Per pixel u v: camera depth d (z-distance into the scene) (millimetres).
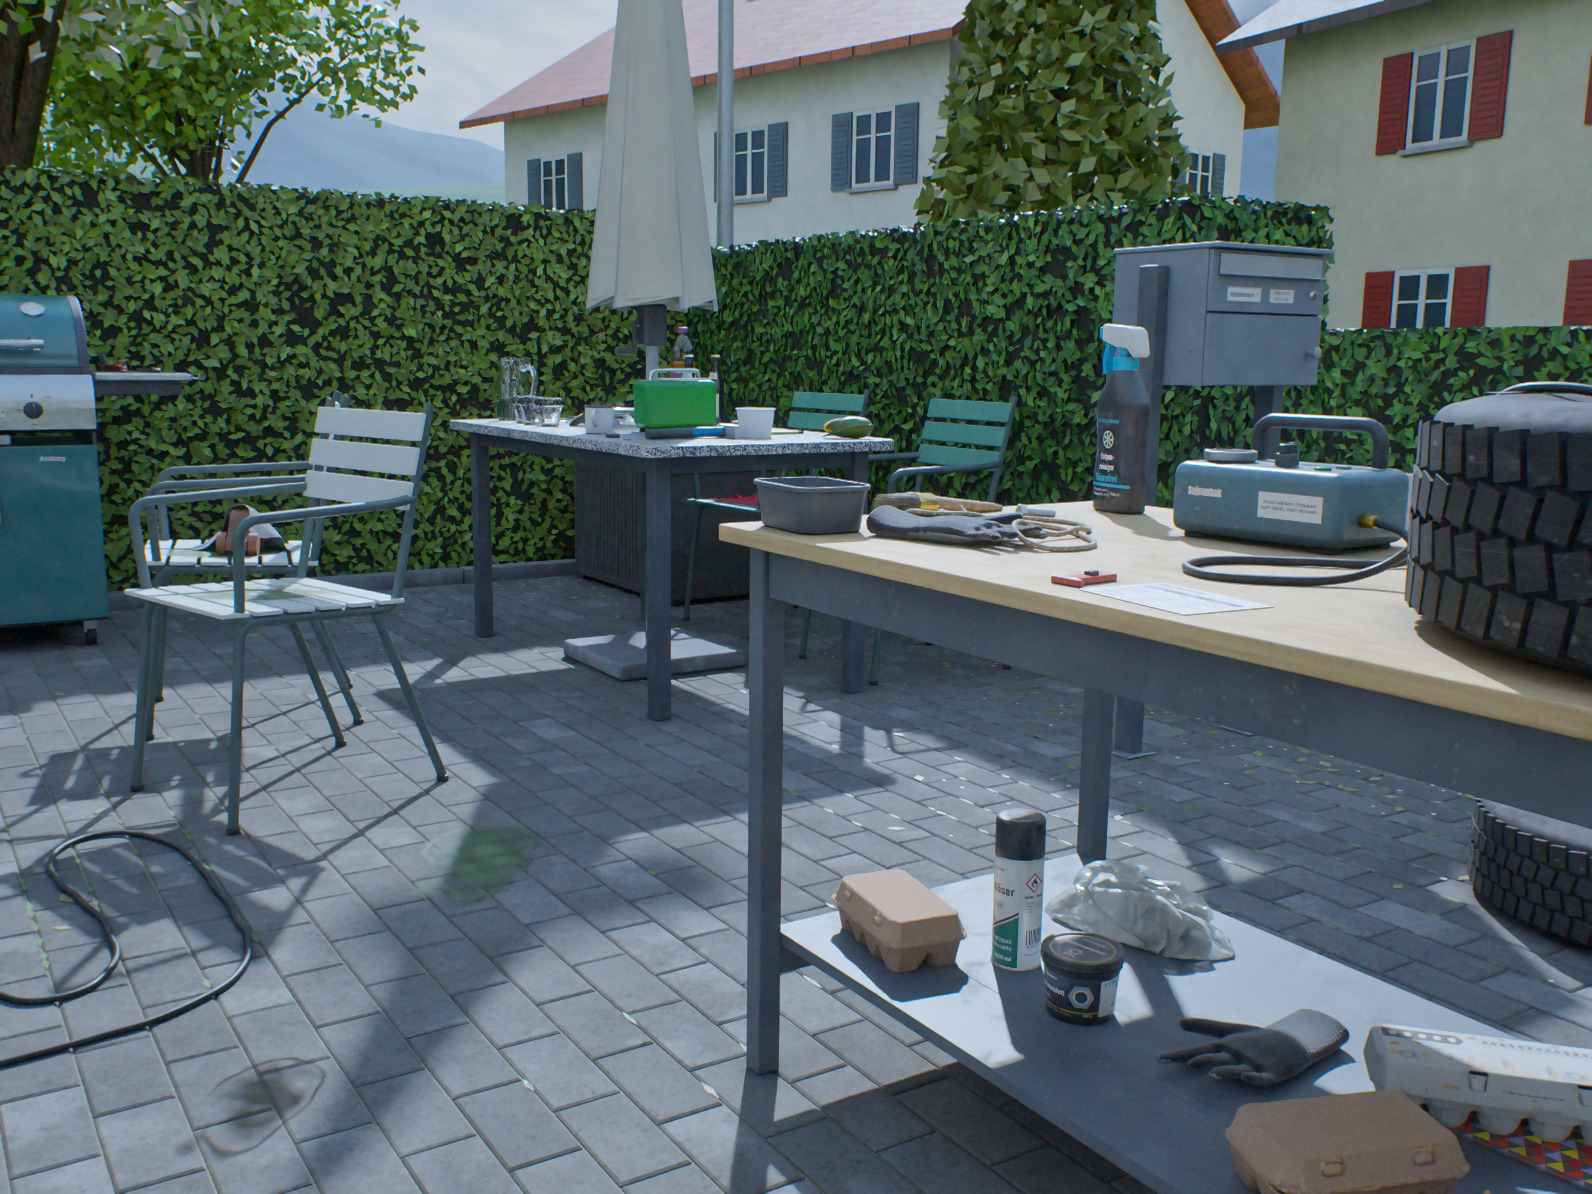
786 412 5976
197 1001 2156
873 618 1662
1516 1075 1445
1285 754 3609
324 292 5722
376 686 4207
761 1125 1842
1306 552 1669
